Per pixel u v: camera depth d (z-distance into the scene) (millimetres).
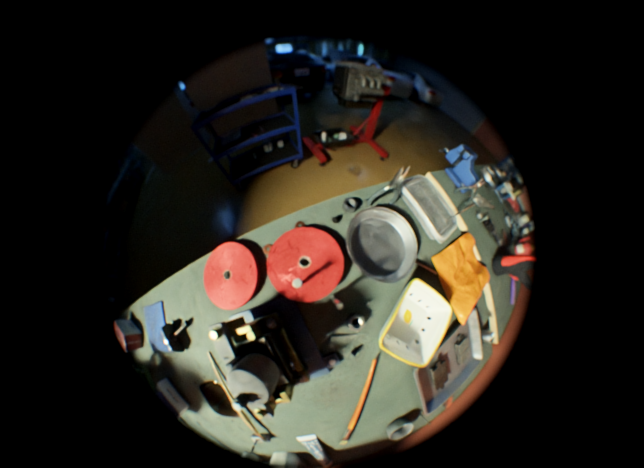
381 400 166
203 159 1545
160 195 1404
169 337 169
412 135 1701
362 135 1406
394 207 285
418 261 242
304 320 222
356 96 684
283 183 1283
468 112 2214
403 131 1719
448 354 181
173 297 227
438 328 172
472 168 261
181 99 704
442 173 336
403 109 2243
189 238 1139
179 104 726
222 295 219
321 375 186
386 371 188
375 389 177
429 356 150
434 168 1431
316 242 244
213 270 232
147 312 202
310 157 1396
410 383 173
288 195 1237
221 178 1359
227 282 226
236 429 128
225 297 218
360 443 119
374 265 236
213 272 231
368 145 1491
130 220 1297
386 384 179
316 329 219
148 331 185
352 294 236
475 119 2132
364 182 1282
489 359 145
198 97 835
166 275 1020
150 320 197
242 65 711
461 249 243
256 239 266
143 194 1516
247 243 264
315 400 174
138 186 1694
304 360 196
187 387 155
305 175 1309
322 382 187
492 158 2257
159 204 1340
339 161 1373
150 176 1708
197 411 130
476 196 299
